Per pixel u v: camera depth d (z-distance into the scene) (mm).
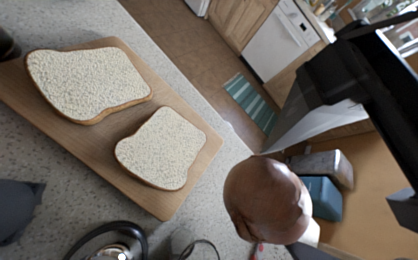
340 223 1112
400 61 52
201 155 220
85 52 173
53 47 182
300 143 2100
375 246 892
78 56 168
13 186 114
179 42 1528
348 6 1441
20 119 146
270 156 1658
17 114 146
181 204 196
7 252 117
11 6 174
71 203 144
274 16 1422
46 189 139
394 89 56
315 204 1111
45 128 142
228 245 210
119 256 121
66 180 148
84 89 160
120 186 157
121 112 183
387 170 1163
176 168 182
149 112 201
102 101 165
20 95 141
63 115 143
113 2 250
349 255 264
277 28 1470
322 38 1296
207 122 266
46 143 150
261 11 1472
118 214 160
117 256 120
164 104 217
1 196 100
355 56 53
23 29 172
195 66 1529
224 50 1908
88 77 166
